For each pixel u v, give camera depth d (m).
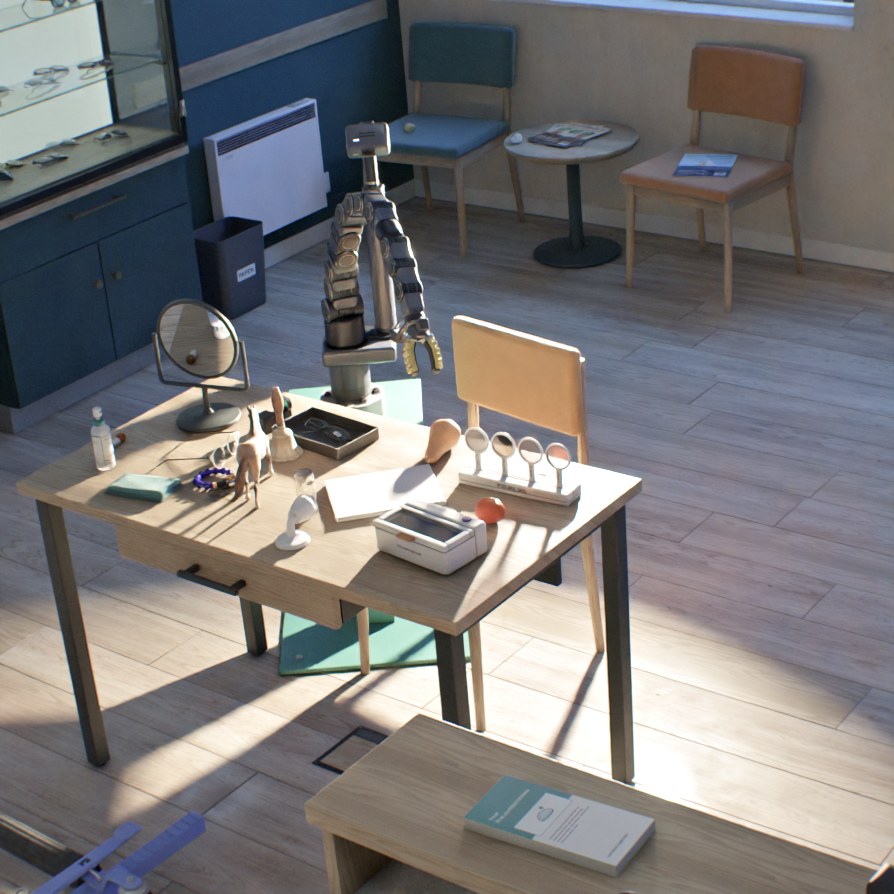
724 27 6.827
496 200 7.805
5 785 4.245
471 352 4.453
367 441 4.010
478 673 4.242
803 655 4.481
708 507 5.223
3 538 5.401
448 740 2.386
